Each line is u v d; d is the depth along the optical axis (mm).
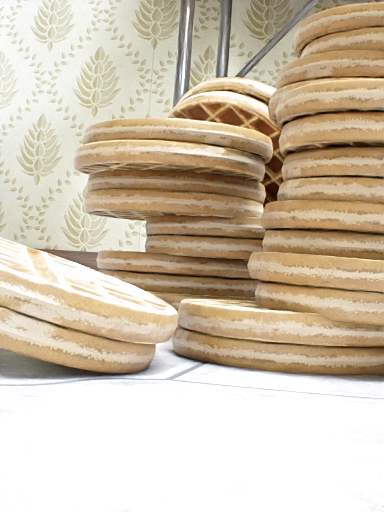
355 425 290
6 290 352
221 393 355
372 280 430
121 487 187
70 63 1731
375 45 498
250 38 1630
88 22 1725
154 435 253
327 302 442
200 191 652
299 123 492
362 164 468
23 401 295
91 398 316
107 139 625
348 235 474
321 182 493
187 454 228
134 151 603
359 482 204
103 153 616
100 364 377
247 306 507
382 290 430
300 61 537
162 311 407
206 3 1658
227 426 276
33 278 355
